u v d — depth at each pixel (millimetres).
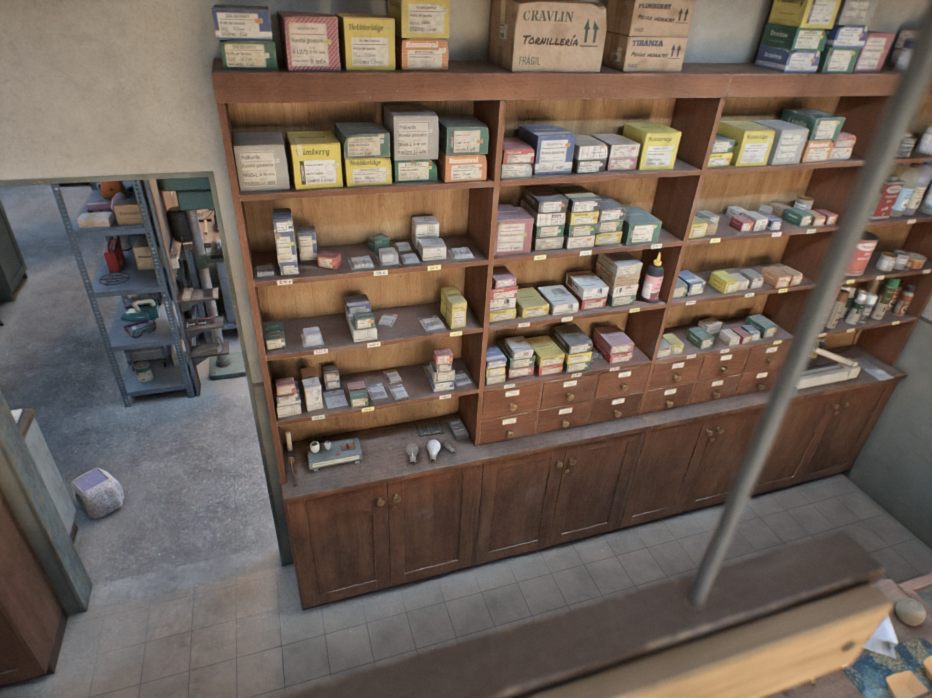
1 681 2498
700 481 3396
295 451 2669
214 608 2937
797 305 3052
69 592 2794
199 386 4364
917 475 3486
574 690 277
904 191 2835
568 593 3105
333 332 2324
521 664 281
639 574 3225
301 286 2337
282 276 2048
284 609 2951
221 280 4681
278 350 2199
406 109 2003
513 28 1865
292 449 2676
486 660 282
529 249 2313
